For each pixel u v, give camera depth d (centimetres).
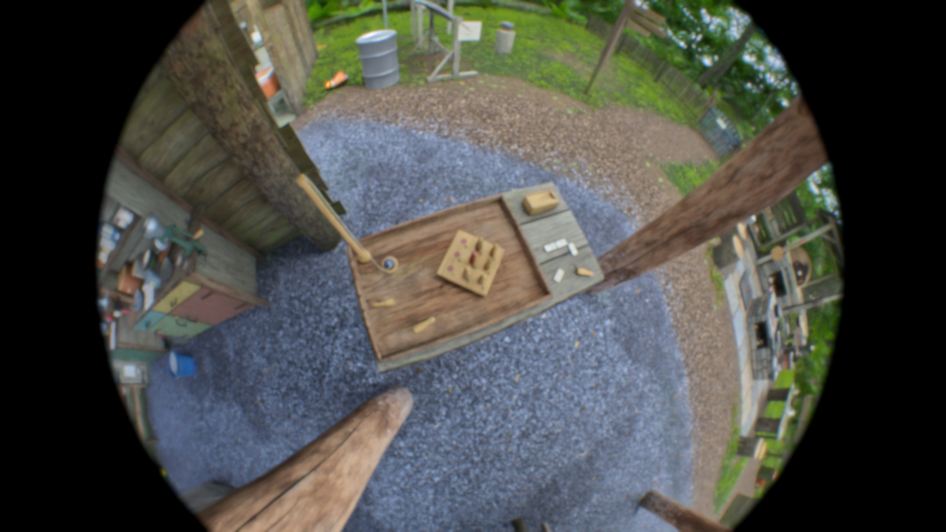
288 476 19.4
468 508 100.6
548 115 221.7
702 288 172.6
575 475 112.2
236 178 74.7
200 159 47.8
